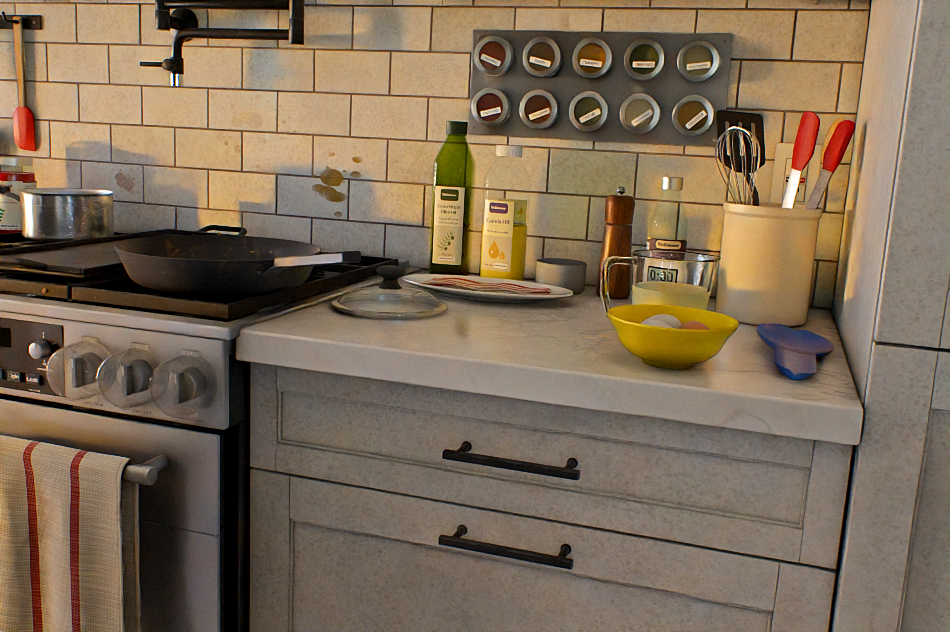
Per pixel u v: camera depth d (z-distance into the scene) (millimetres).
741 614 1031
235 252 1426
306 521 1180
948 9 848
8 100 1938
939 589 943
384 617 1177
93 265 1337
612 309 1088
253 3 1646
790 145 1475
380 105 1684
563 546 1072
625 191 1483
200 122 1805
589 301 1458
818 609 996
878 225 984
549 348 1110
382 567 1165
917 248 889
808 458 973
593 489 1061
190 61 1789
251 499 1200
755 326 1321
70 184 1925
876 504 941
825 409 927
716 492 1017
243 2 1652
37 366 1203
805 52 1451
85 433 1186
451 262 1558
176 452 1147
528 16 1575
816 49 1445
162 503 1167
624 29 1530
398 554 1155
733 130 1314
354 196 1730
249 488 1206
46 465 1130
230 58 1762
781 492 995
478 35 1602
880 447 930
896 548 942
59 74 1888
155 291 1457
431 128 1661
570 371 1005
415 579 1153
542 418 1057
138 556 1148
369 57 1675
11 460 1146
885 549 945
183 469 1148
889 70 1048
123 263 1232
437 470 1110
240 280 1191
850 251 1290
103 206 1674
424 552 1143
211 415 1133
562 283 1499
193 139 1816
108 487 1106
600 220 1595
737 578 1018
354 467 1145
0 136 1960
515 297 1372
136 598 1158
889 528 941
